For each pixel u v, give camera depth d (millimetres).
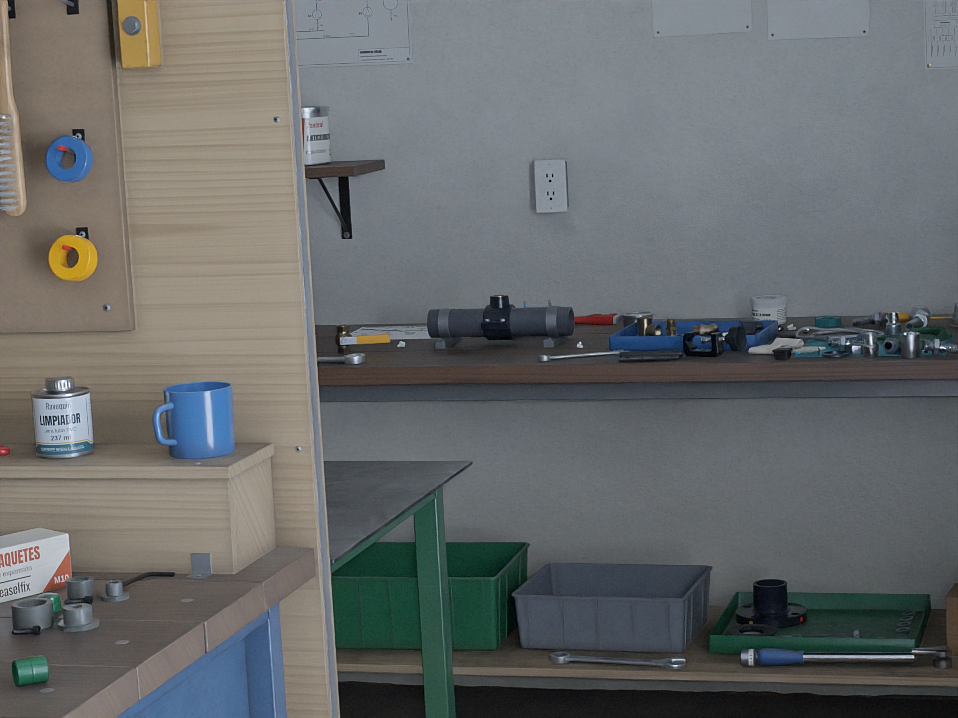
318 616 2798
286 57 2700
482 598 4709
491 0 4987
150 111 2756
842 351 4304
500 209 5054
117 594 2558
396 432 5200
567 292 5042
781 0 4816
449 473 3352
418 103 5067
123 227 2772
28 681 2220
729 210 4917
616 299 5014
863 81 4799
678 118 4916
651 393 4365
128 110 2764
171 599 2548
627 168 4963
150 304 2795
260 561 2713
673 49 4896
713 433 5002
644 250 4981
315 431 2778
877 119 4803
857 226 4848
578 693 5147
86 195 2778
